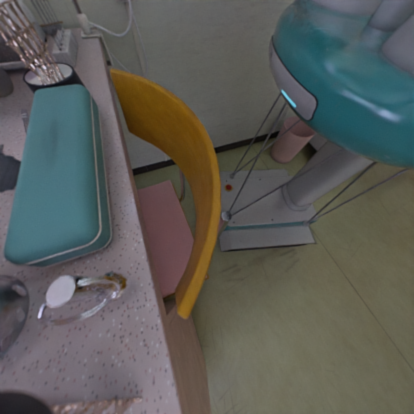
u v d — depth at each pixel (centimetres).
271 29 69.9
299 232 83.2
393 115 19.8
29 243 14.4
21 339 15.5
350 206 110.0
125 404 13.1
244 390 66.7
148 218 52.1
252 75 84.5
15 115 30.3
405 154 21.9
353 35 24.8
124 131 84.7
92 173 19.3
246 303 81.1
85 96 25.7
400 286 87.7
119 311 16.9
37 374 14.5
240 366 70.0
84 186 17.6
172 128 29.2
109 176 24.7
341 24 26.9
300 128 114.9
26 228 14.9
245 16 62.9
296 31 27.5
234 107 97.5
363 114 21.5
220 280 85.5
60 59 37.1
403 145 21.2
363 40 23.8
